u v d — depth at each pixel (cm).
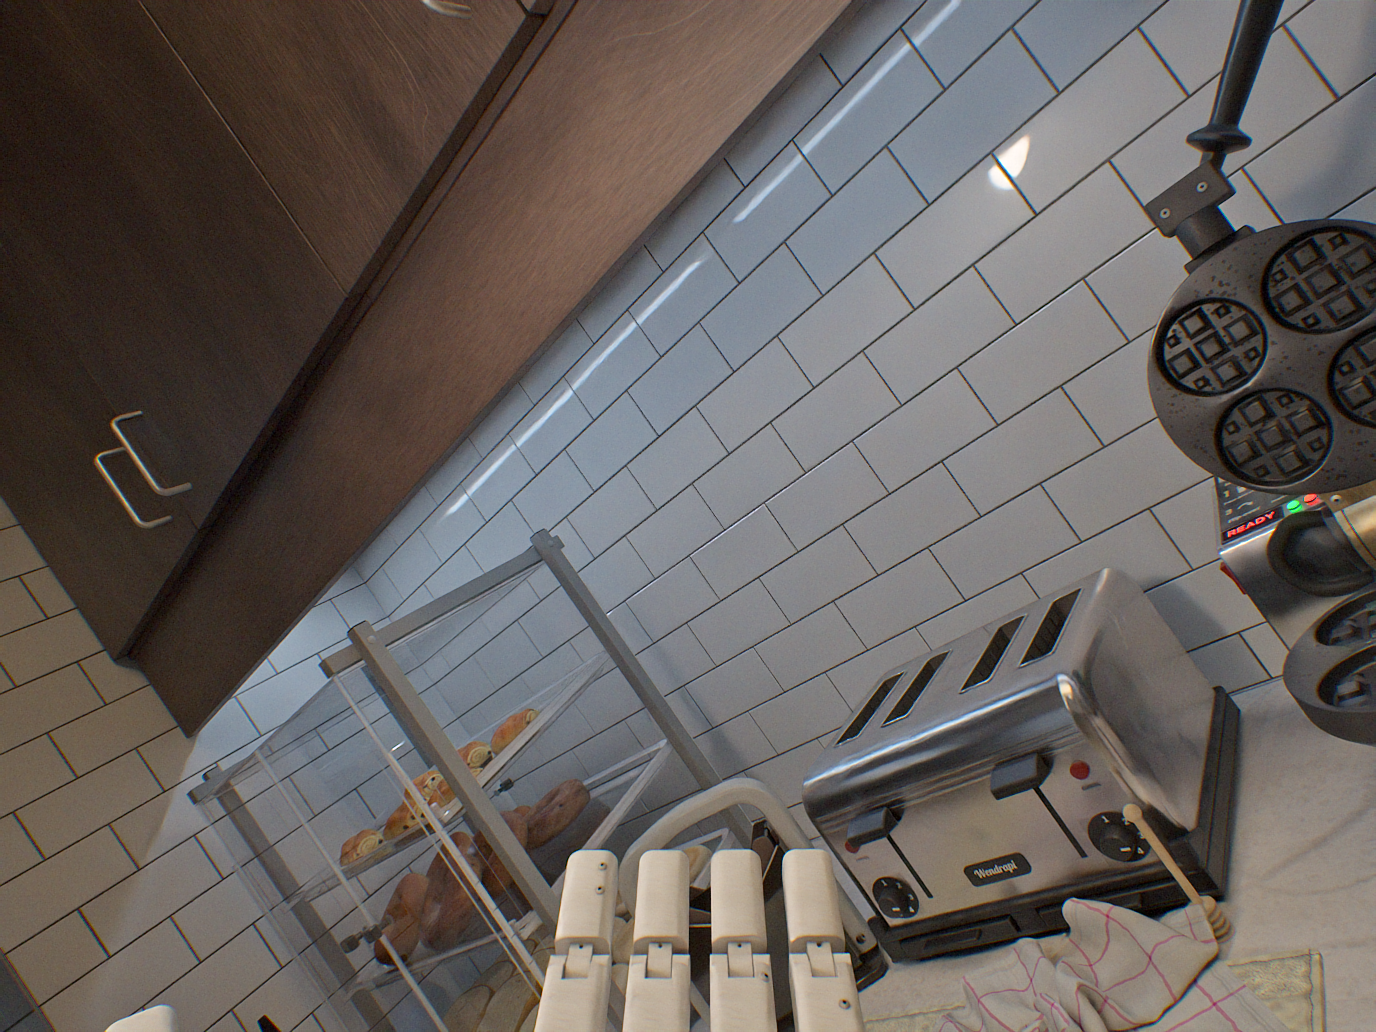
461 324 77.3
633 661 116.3
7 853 116.6
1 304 114.3
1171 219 66.5
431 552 154.6
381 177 73.0
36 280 107.7
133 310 99.0
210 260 88.7
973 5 84.5
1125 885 69.5
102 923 119.3
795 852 25.0
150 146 87.5
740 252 105.6
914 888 81.2
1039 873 73.8
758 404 111.2
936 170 91.2
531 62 64.5
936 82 88.4
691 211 107.1
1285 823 70.4
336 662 92.5
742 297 107.4
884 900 81.4
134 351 101.8
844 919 89.3
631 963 22.1
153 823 128.1
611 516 130.1
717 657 128.5
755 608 122.0
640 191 63.9
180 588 119.9
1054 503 96.4
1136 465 90.7
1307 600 72.3
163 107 84.5
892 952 84.5
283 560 104.9
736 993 21.1
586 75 63.0
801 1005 20.8
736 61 57.1
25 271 108.3
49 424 118.8
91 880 120.7
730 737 132.4
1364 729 51.0
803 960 22.2
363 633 93.8
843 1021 20.3
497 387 77.6
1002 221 89.5
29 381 117.6
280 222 81.4
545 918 92.8
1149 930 64.6
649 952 22.6
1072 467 94.0
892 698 91.7
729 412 113.8
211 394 96.6
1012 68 84.6
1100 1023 59.7
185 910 125.7
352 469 92.2
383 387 85.4
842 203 97.3
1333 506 64.8
